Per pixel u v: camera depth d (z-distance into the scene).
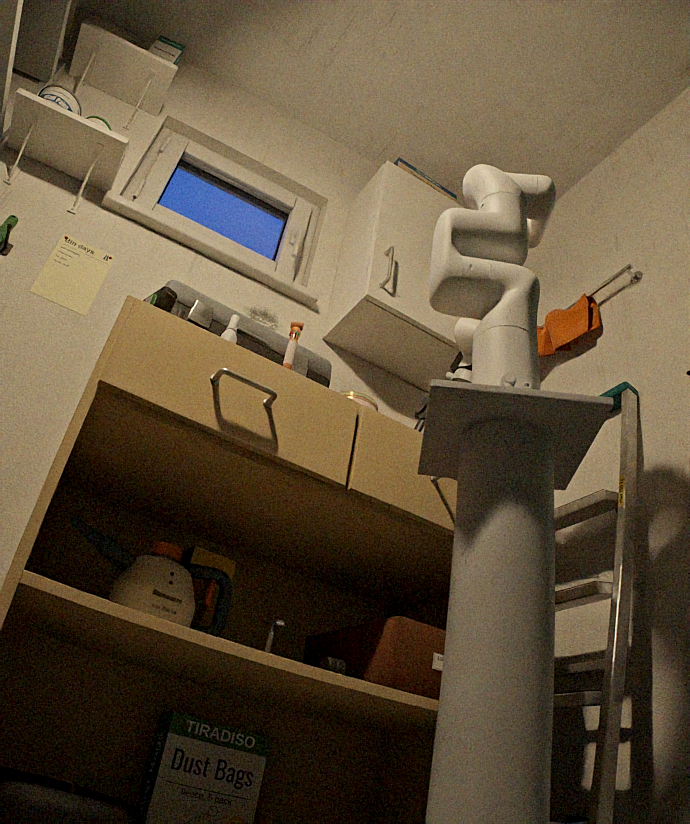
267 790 1.163
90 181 1.598
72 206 1.555
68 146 1.514
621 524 1.254
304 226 1.961
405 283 1.657
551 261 2.100
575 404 0.691
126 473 1.133
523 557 0.642
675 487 1.298
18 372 1.313
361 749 1.286
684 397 1.367
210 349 1.017
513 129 2.013
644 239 1.690
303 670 0.875
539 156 2.074
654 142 1.793
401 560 1.214
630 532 1.247
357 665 1.067
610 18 1.631
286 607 1.356
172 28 1.954
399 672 0.978
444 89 1.952
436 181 2.271
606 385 1.632
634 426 1.427
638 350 1.565
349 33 1.860
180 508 1.219
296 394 1.057
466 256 0.931
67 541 1.206
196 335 1.017
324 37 1.888
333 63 1.961
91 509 1.256
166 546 1.032
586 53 1.732
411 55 1.878
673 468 1.323
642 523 1.345
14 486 1.210
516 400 0.709
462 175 2.221
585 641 1.354
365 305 1.602
